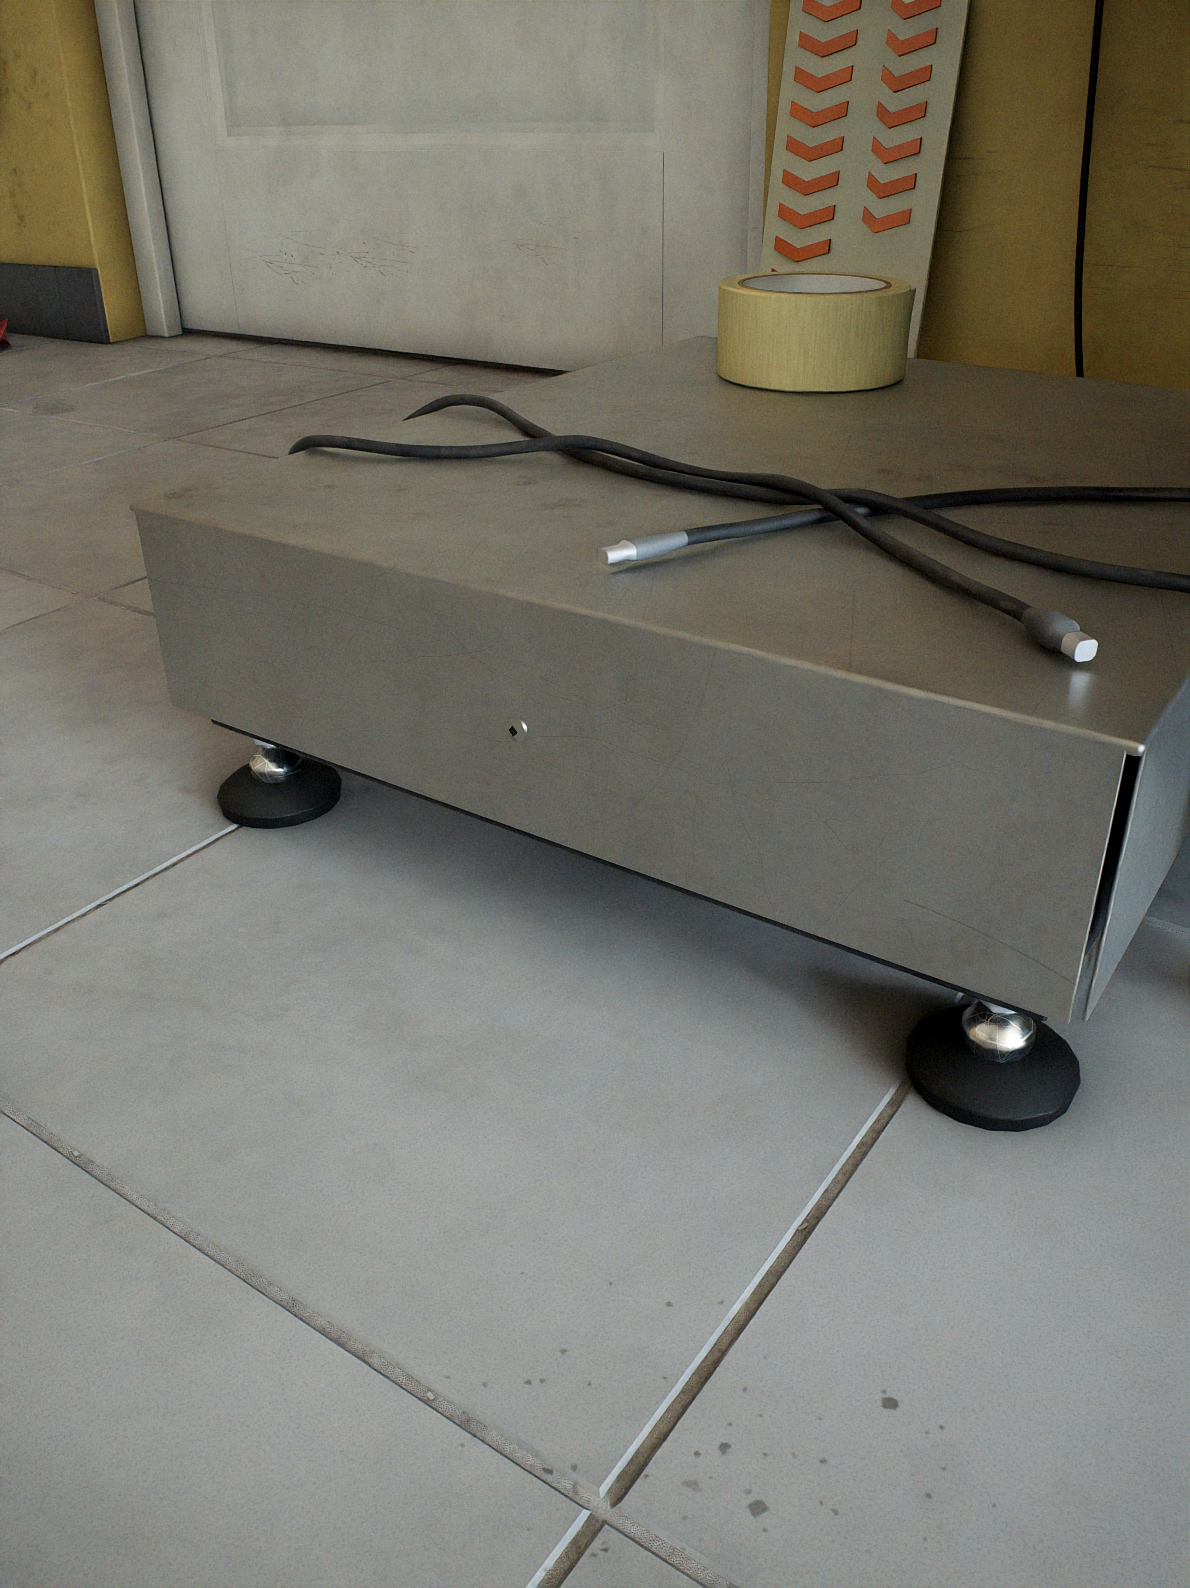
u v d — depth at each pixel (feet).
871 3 3.141
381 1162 1.242
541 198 4.300
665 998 1.460
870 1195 1.196
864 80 3.202
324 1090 1.333
